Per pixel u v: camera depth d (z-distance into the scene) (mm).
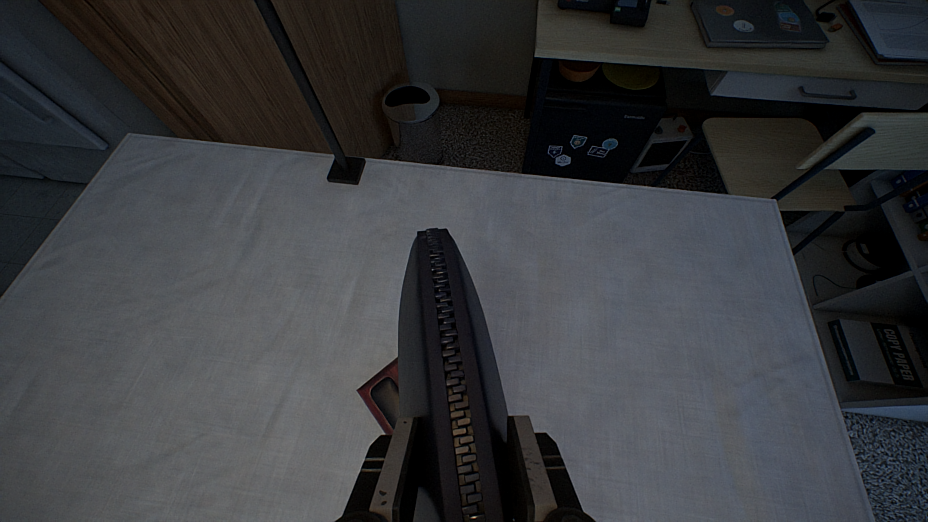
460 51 1670
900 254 1415
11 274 1488
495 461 98
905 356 1235
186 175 677
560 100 1245
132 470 462
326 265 592
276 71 1057
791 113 1755
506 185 665
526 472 88
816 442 475
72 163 1509
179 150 705
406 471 88
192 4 805
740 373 514
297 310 557
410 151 1600
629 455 468
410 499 94
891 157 849
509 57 1667
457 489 92
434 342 113
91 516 441
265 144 1126
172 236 617
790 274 583
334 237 616
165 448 473
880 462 1182
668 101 1775
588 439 476
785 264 591
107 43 773
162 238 615
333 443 475
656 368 517
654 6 1070
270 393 503
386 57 1483
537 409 493
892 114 741
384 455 99
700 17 1020
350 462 465
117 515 441
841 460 466
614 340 535
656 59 971
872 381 1199
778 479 456
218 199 652
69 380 512
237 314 555
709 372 515
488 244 609
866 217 1375
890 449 1199
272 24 424
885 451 1196
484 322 160
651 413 490
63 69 1106
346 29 1231
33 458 469
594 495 448
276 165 688
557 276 582
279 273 586
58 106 1184
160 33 775
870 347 1249
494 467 95
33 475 460
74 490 453
